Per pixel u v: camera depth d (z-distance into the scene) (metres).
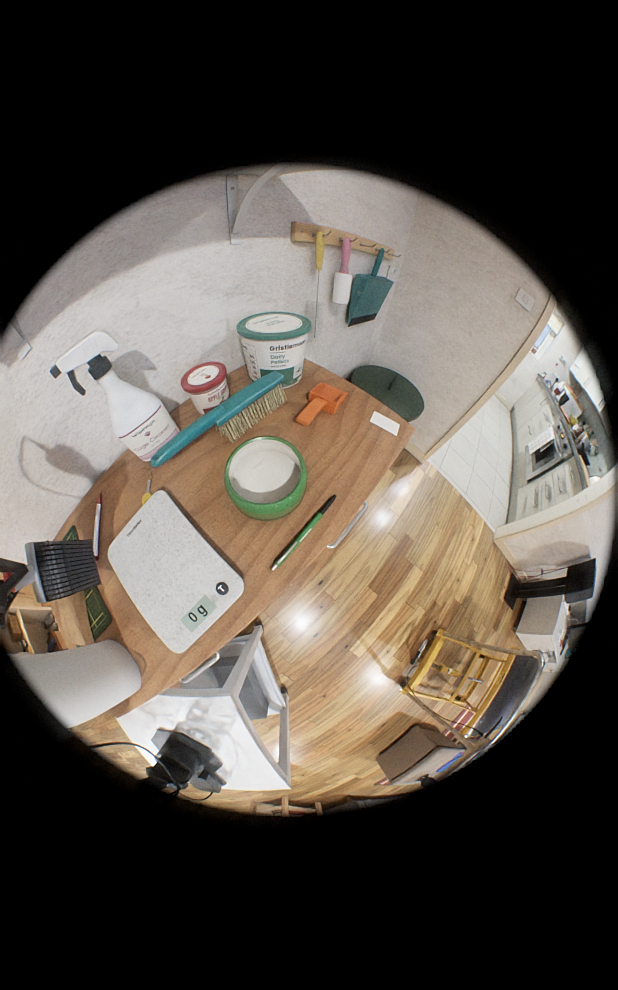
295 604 0.946
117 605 0.221
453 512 1.152
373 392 0.835
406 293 0.556
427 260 0.338
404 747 0.380
